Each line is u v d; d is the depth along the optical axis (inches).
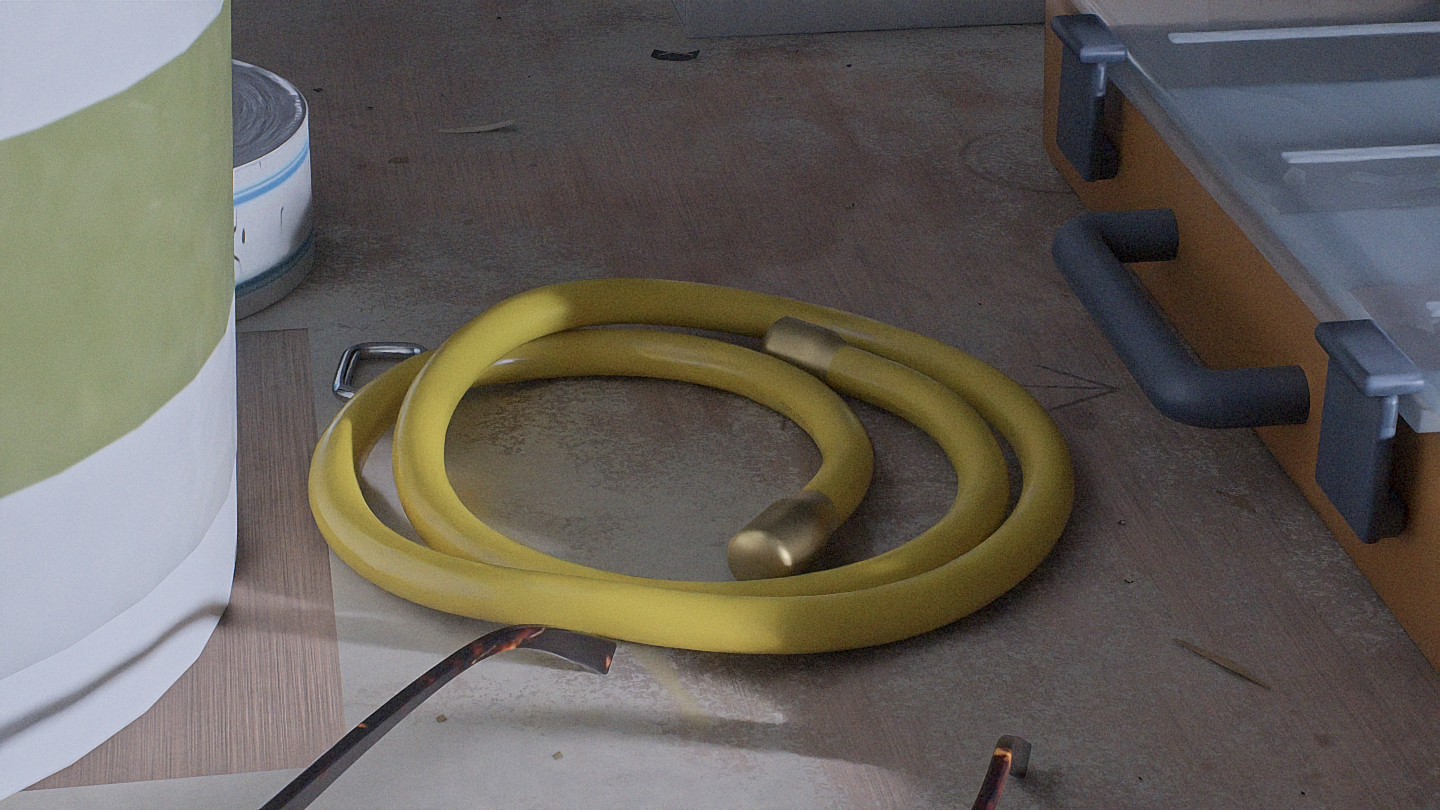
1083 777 25.03
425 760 25.14
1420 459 26.26
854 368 31.26
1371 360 26.06
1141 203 34.18
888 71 41.75
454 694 26.13
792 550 27.50
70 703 24.64
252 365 32.44
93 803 24.48
